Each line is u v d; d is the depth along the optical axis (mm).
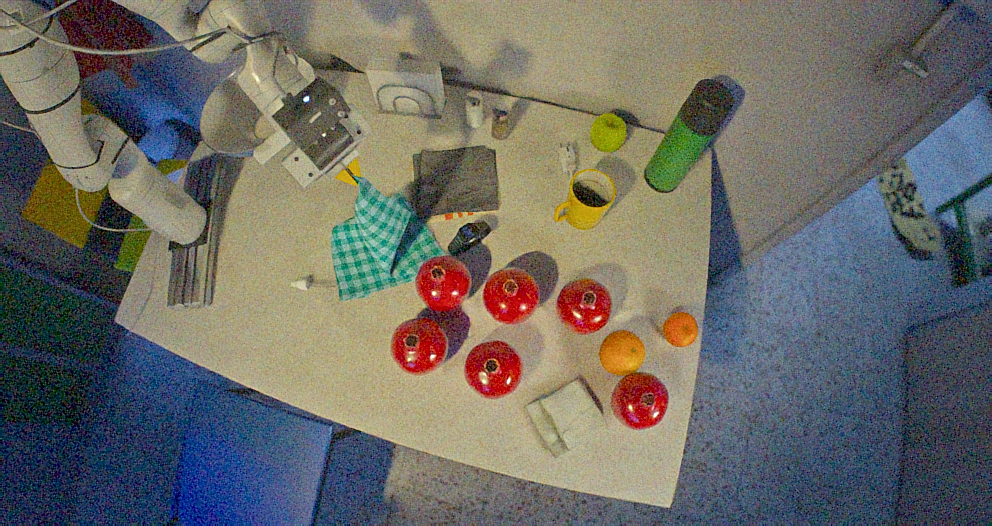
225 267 763
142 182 561
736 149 848
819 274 1487
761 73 638
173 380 1393
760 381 1354
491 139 846
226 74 1072
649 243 762
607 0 620
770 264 1508
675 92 764
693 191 799
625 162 823
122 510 1203
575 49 746
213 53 403
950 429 988
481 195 792
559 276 744
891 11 406
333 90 369
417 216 779
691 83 728
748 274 1496
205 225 745
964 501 809
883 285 1460
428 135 853
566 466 634
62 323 1145
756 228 1103
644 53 702
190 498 843
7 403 903
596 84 817
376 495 1265
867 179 732
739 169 905
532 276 745
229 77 826
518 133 850
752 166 877
